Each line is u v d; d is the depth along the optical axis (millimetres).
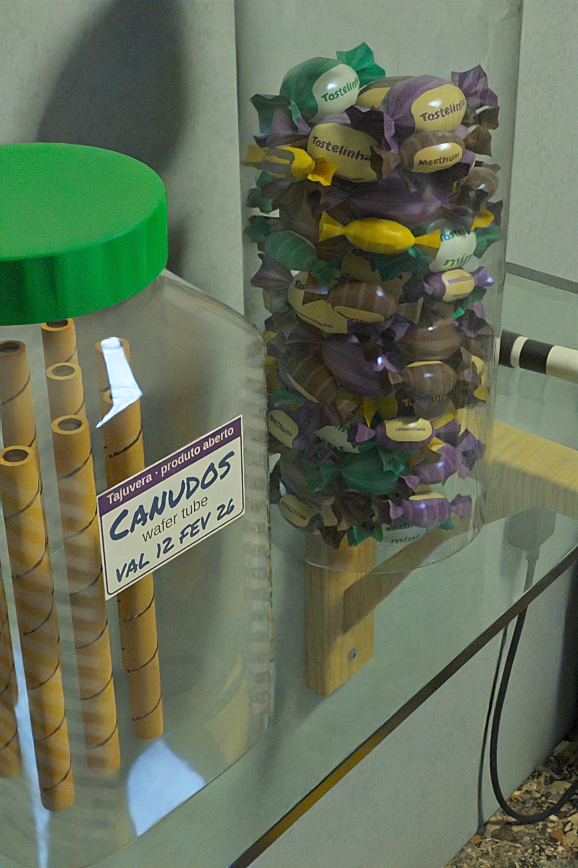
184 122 701
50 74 627
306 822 1026
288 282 656
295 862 1032
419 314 623
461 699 1163
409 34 821
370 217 615
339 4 764
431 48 842
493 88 908
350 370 649
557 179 1010
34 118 628
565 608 1272
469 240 639
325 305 634
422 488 710
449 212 634
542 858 1242
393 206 616
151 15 662
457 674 1142
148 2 658
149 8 659
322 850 1059
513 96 929
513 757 1288
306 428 668
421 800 1165
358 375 649
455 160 600
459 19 854
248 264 774
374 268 631
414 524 684
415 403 654
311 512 697
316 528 697
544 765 1332
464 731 1188
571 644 1310
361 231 610
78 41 633
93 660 547
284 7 731
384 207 616
